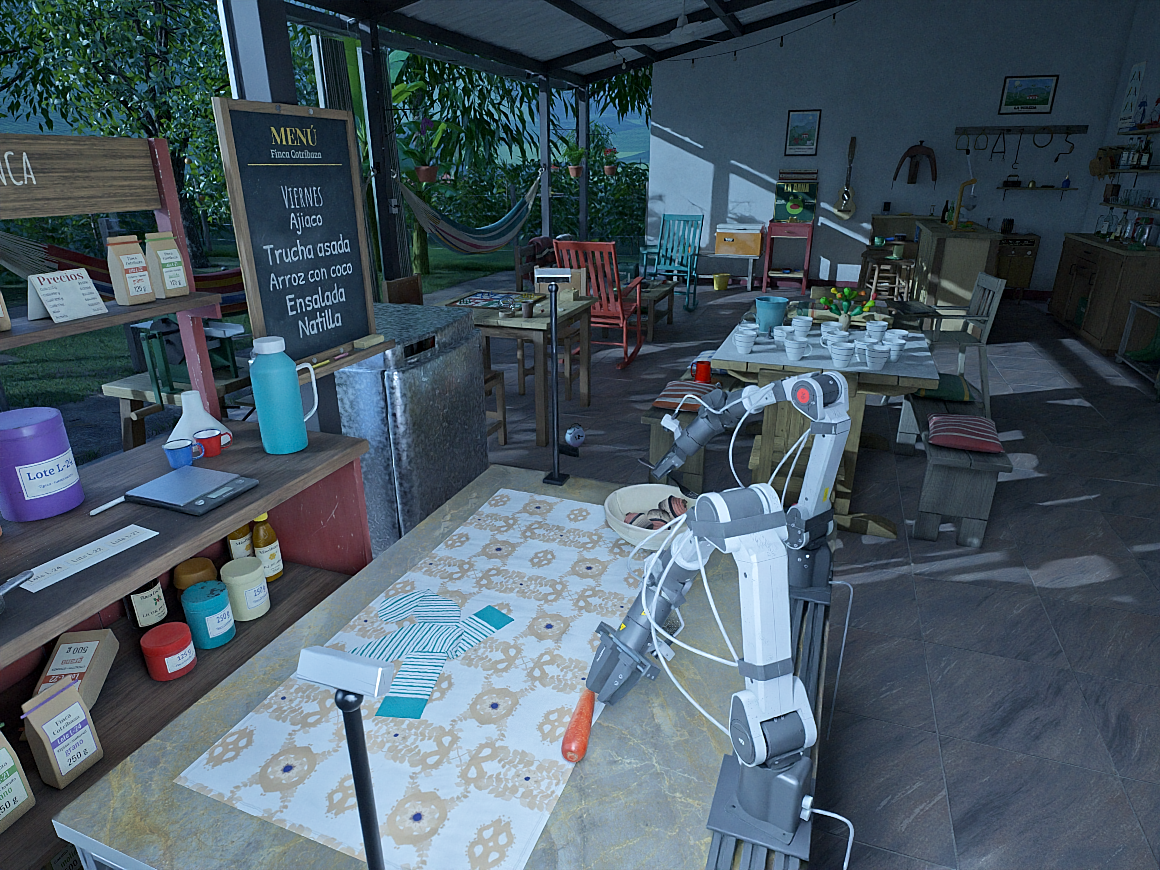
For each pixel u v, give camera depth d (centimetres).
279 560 188.6
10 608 109.5
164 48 948.2
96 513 139.2
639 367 571.7
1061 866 163.5
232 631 165.3
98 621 167.6
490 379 400.6
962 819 175.5
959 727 204.4
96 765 130.1
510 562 156.5
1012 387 518.6
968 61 797.9
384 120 553.0
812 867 163.6
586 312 452.6
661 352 617.6
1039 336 673.7
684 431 153.5
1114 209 723.1
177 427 172.0
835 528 171.1
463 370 284.4
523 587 147.2
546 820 94.7
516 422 449.4
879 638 243.2
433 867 88.3
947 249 624.1
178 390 274.5
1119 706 212.0
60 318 140.3
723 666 123.9
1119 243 625.9
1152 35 681.3
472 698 116.5
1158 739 199.7
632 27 762.8
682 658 126.0
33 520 136.8
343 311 214.8
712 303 838.5
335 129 201.5
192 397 171.0
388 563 156.4
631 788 99.6
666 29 770.1
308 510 188.0
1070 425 442.4
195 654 157.3
